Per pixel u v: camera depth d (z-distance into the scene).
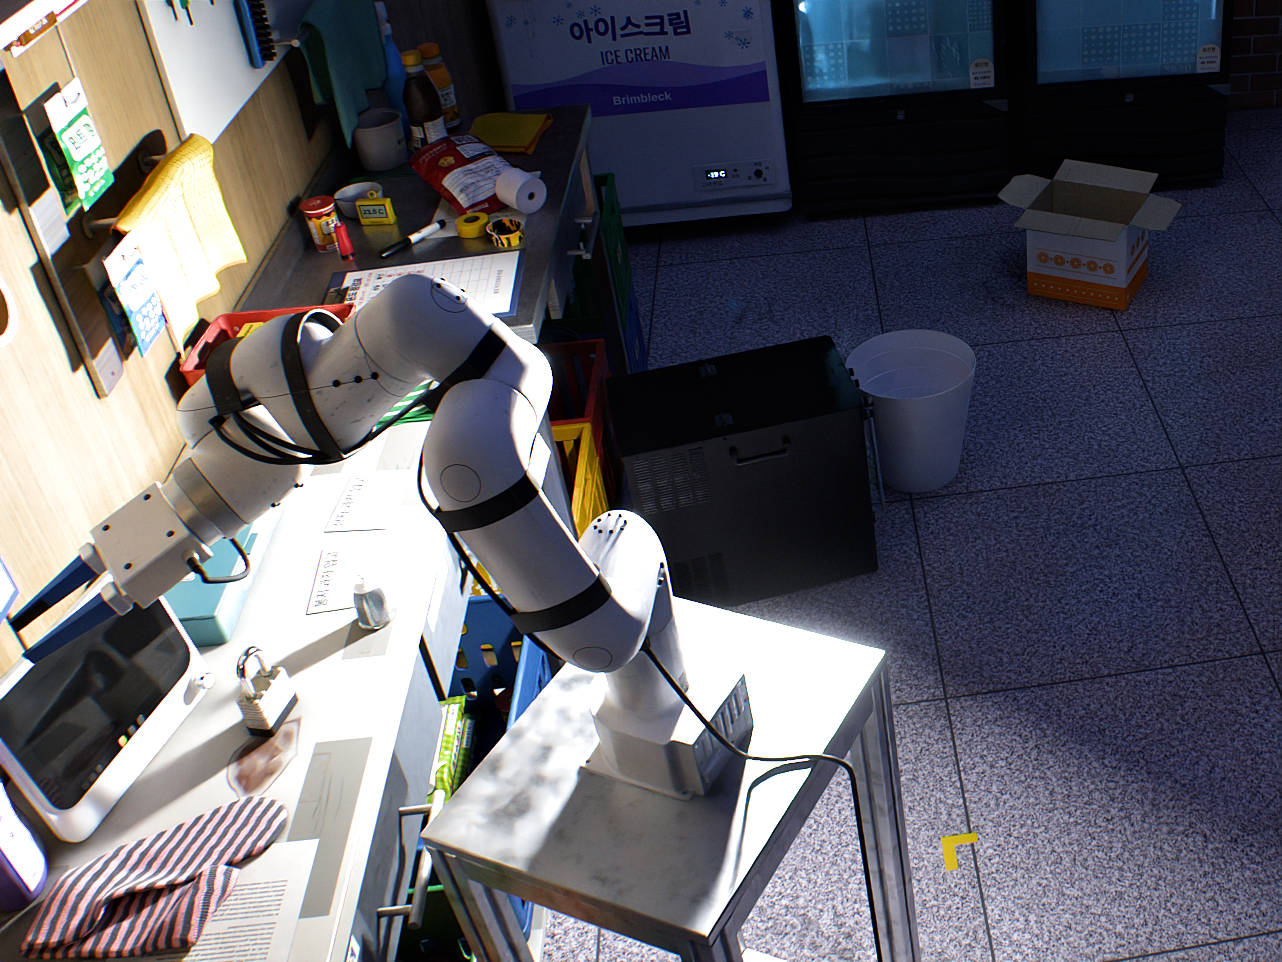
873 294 3.826
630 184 3.942
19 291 1.398
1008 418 3.328
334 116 2.486
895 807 1.624
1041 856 2.265
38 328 1.430
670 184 3.967
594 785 1.337
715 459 2.572
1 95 1.370
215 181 1.748
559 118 2.709
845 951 2.107
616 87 3.779
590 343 2.783
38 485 1.399
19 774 1.149
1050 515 3.021
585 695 1.439
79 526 1.474
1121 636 2.706
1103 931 2.142
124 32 1.683
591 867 1.254
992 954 2.106
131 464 1.611
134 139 1.693
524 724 1.403
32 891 1.148
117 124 1.649
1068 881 2.223
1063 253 3.715
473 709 2.269
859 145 4.072
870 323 3.696
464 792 1.324
